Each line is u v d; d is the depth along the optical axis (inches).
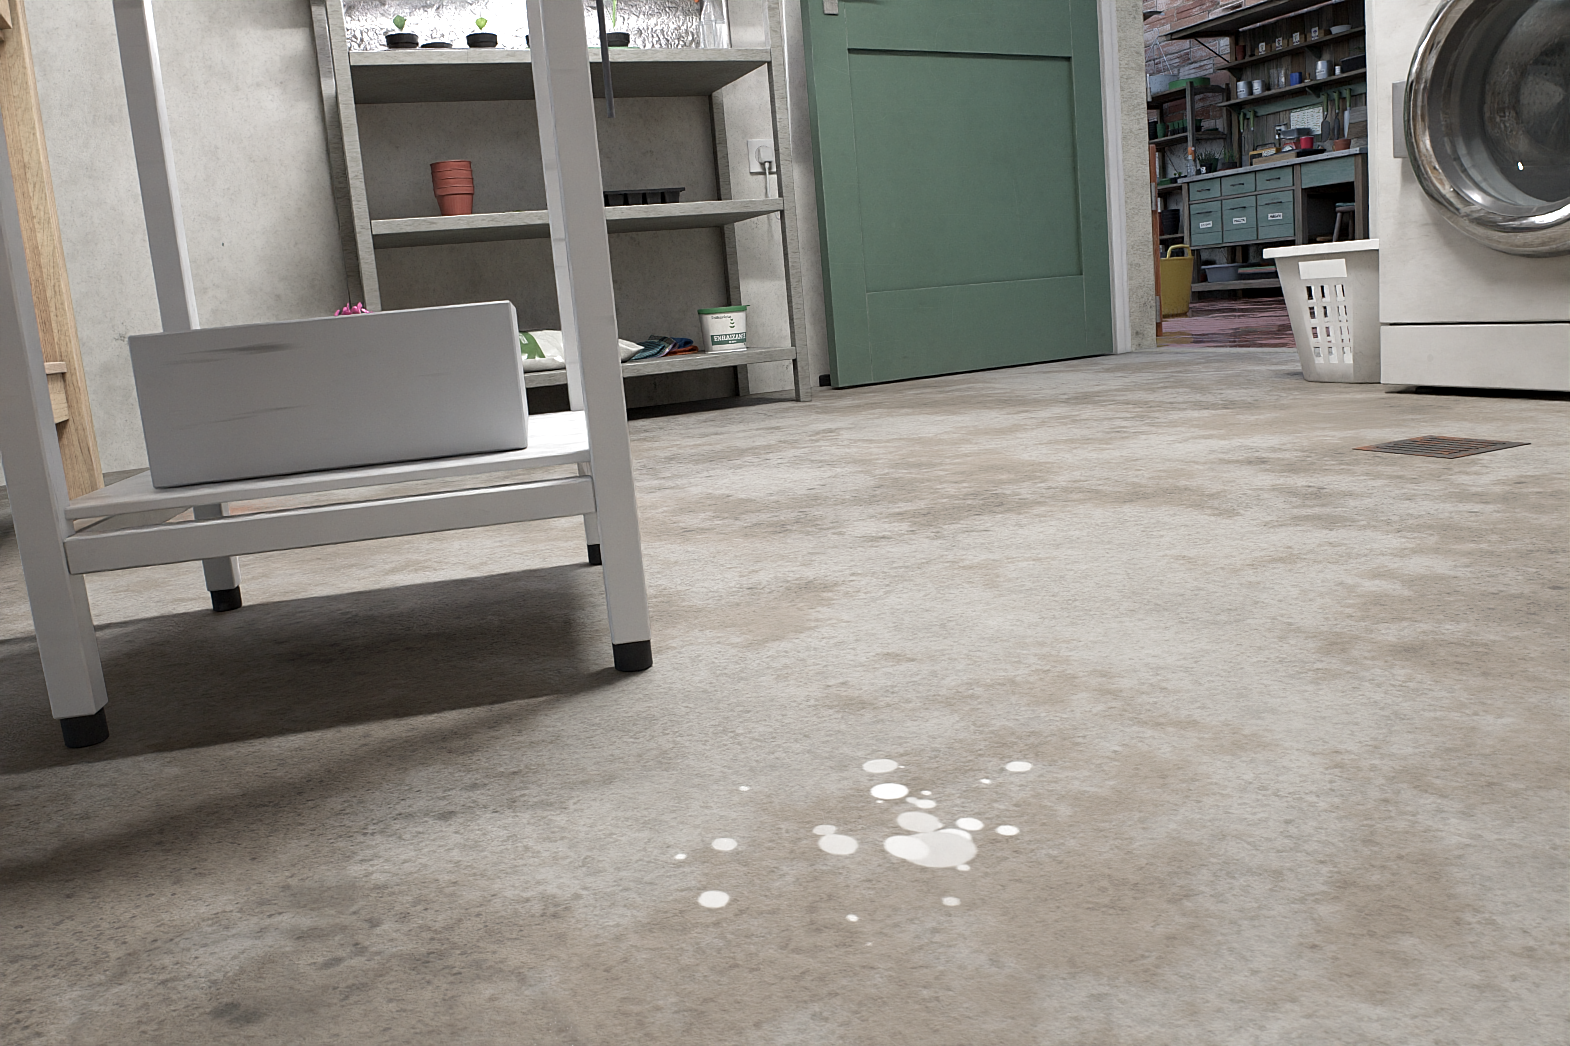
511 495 30.39
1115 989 15.67
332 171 107.33
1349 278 84.92
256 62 105.23
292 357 30.94
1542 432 57.99
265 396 30.95
